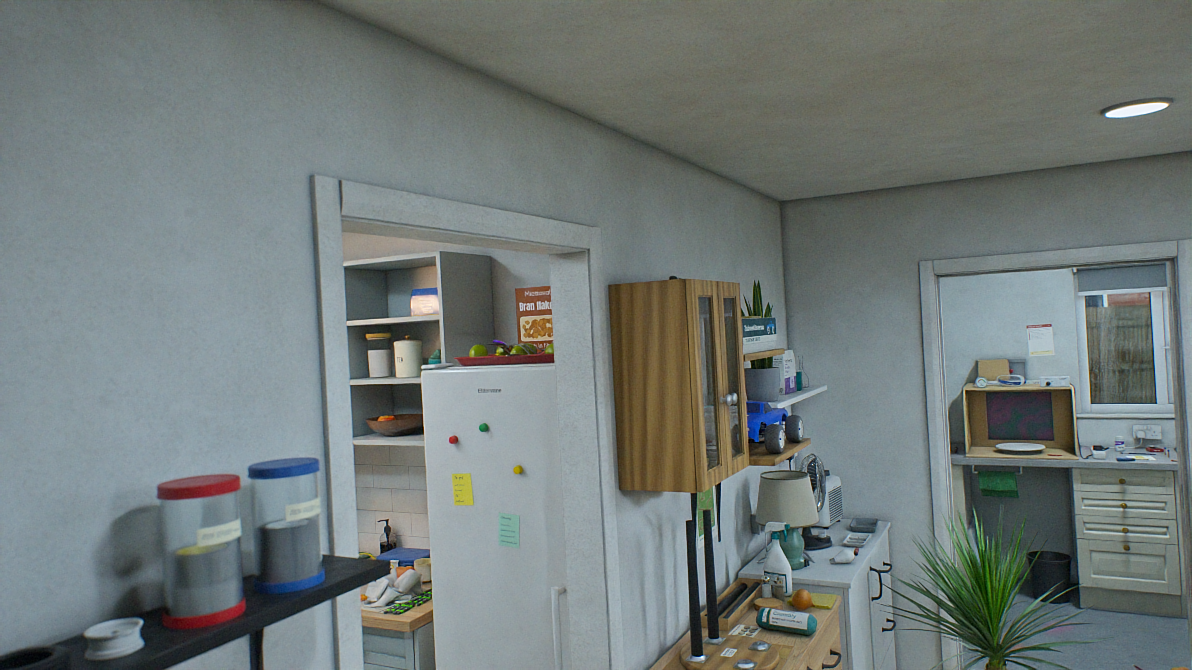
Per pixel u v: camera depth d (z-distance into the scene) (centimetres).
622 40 174.5
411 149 167.7
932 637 394.1
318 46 146.8
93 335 109.3
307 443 140.0
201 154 124.8
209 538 106.6
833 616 300.7
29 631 101.0
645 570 256.9
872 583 355.9
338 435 144.5
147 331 115.9
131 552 112.4
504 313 333.0
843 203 408.1
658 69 195.4
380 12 153.2
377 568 129.4
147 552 114.4
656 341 236.9
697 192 315.1
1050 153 332.1
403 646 286.4
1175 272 349.6
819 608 295.9
